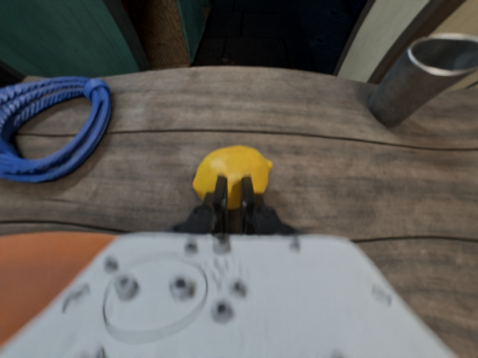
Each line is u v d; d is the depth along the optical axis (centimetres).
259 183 16.0
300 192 20.0
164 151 21.7
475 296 16.1
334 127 23.2
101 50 59.4
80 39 56.3
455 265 16.9
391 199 19.7
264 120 23.4
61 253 15.7
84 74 68.6
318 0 201.7
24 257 15.5
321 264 5.5
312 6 194.8
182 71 27.0
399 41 33.1
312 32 168.9
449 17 29.6
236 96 24.8
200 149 21.8
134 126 23.2
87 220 18.6
